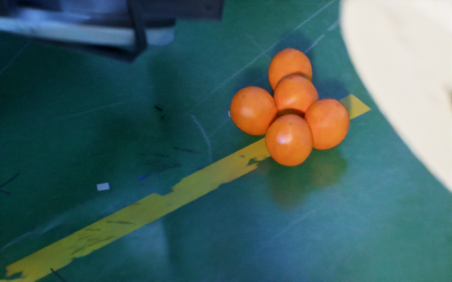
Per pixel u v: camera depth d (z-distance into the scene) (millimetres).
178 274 1714
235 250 1745
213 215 1801
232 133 1941
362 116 1960
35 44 2148
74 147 1932
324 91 2013
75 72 2081
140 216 1805
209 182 1855
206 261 1731
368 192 1824
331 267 1711
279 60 1952
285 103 1894
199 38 2140
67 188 1859
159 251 1750
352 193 1824
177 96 2019
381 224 1772
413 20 187
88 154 1917
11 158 1918
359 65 224
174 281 1704
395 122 231
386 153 1889
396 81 214
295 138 1812
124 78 2062
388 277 1692
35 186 1866
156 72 2071
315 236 1759
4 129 1973
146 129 1958
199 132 1947
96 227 1791
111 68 2085
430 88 202
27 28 403
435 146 221
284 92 1895
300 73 1947
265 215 1797
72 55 2118
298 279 1697
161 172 1878
